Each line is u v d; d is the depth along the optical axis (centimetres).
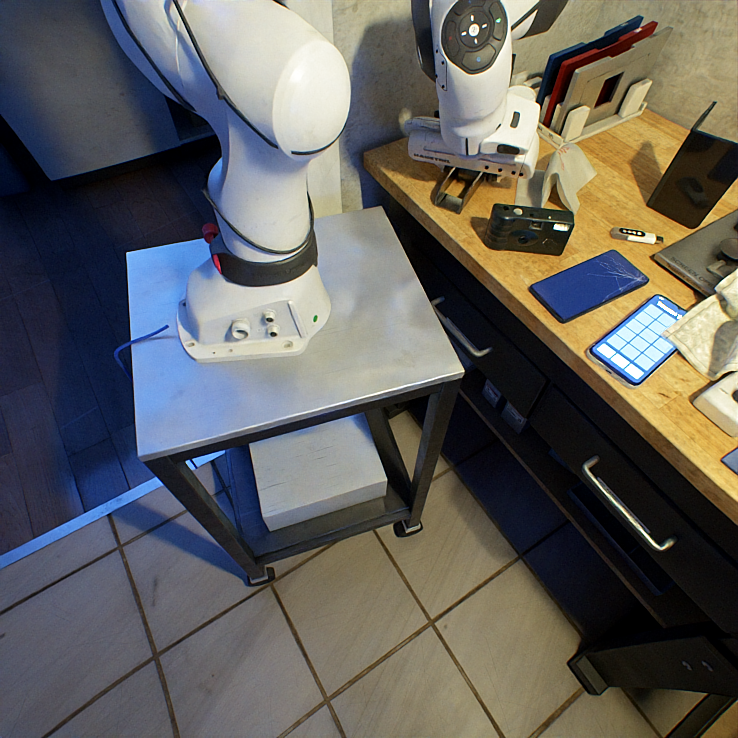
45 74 183.4
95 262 191.5
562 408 74.9
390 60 79.8
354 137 86.6
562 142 87.9
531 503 140.5
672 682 88.6
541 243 71.6
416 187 82.0
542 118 90.5
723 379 58.2
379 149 87.9
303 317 66.0
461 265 81.4
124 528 134.3
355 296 74.7
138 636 120.0
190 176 223.7
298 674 116.0
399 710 112.5
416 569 129.8
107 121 200.2
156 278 75.9
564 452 79.7
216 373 66.2
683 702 116.0
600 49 88.1
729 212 79.3
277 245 56.8
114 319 175.7
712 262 70.3
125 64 191.1
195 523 135.5
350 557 131.1
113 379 161.4
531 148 69.9
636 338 63.3
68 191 215.3
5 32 175.0
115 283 185.5
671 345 62.8
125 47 46.5
